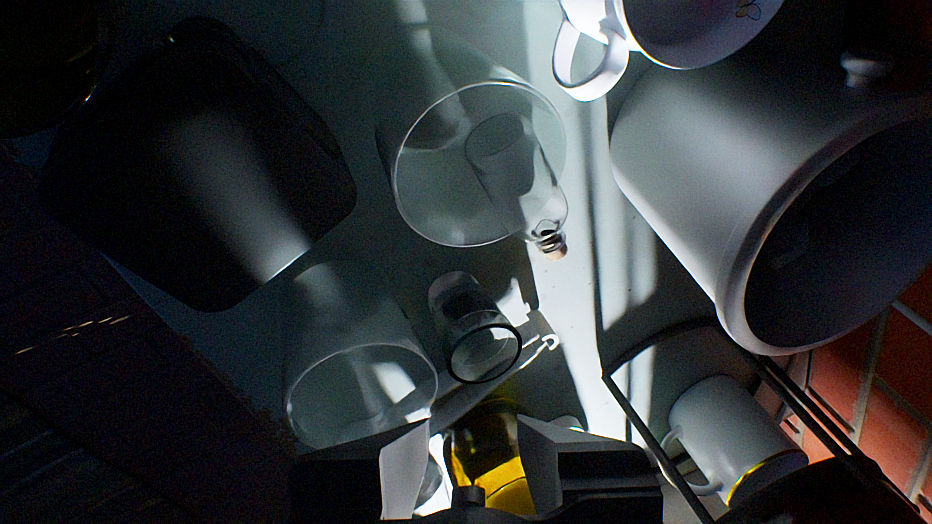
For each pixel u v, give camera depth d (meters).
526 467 0.251
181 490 1.665
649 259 0.473
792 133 0.280
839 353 0.601
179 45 0.249
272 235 0.292
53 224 1.158
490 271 0.424
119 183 0.254
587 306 0.479
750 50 0.347
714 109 0.320
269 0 0.284
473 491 0.179
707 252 0.311
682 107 0.338
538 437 0.226
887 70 0.280
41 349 1.292
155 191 0.261
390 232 0.378
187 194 0.266
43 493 1.501
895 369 0.531
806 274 0.380
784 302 0.370
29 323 1.251
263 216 0.284
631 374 0.551
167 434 1.539
